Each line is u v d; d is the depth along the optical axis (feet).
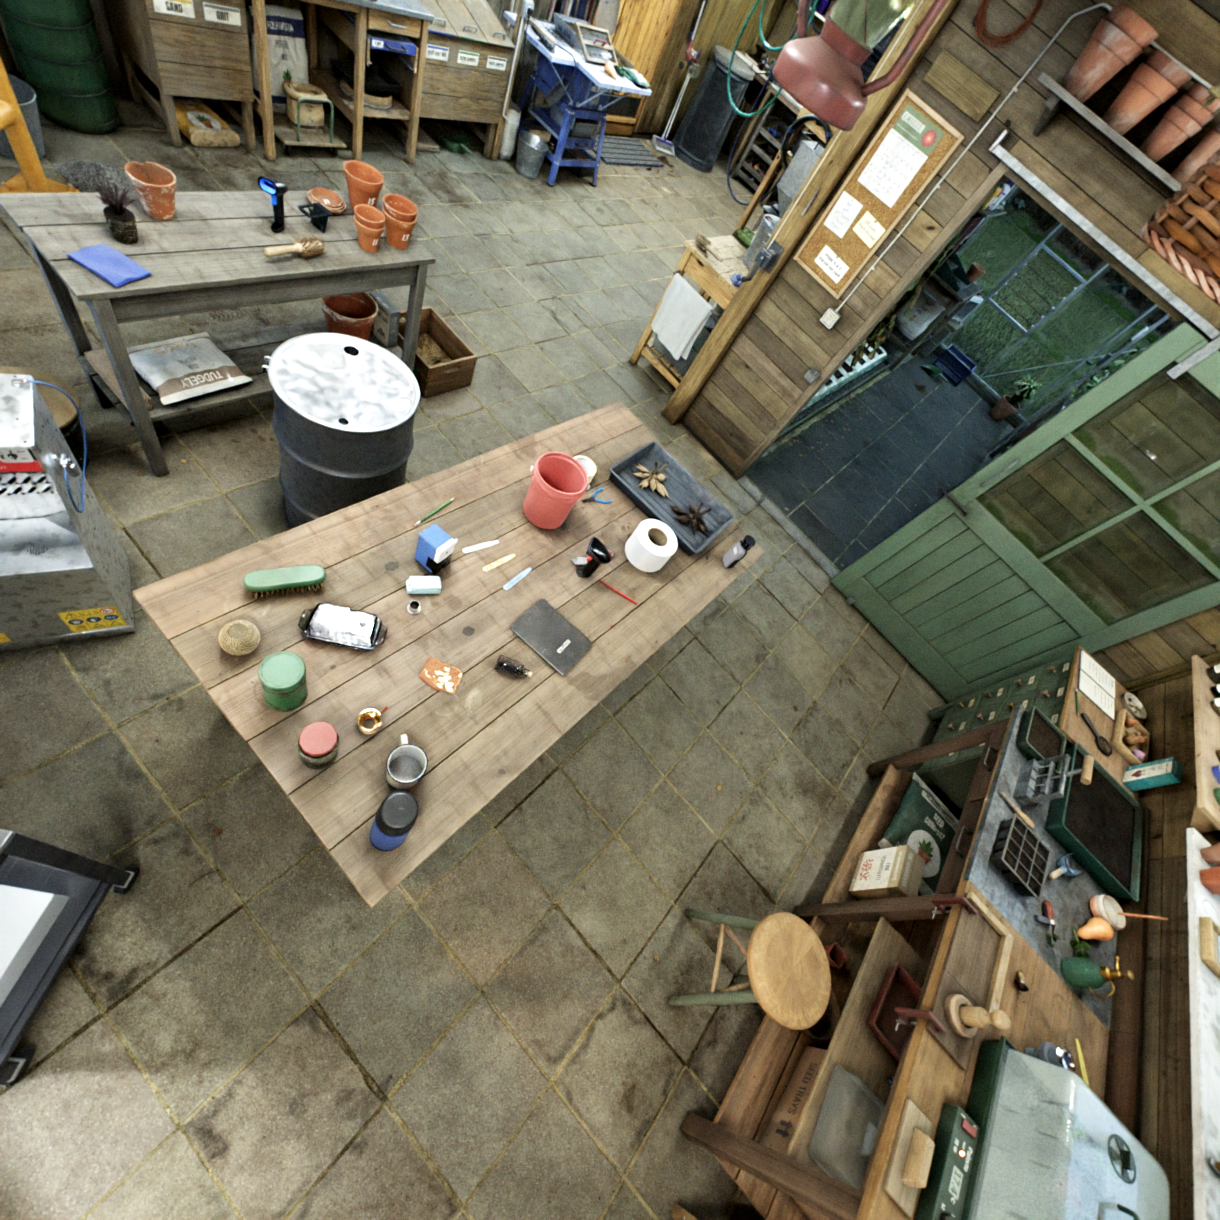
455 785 4.338
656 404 12.632
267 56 10.072
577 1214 5.354
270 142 11.113
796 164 9.324
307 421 5.815
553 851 6.918
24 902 4.183
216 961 5.209
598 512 6.456
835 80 2.074
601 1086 5.931
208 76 9.940
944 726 10.149
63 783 5.391
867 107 7.810
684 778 8.169
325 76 12.090
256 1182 4.648
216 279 5.872
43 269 5.863
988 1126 4.272
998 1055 4.632
